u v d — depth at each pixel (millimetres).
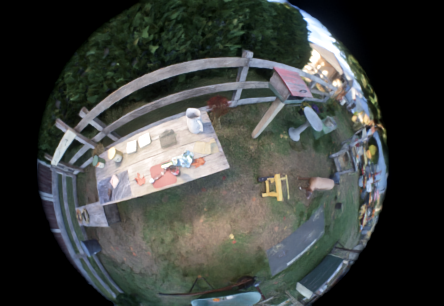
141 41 498
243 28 884
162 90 1870
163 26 532
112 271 751
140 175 835
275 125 1895
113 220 1106
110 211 1135
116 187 785
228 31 870
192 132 936
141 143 879
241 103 1858
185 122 985
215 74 2220
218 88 1361
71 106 524
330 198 1496
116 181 791
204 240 1326
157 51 829
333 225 1262
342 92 2240
